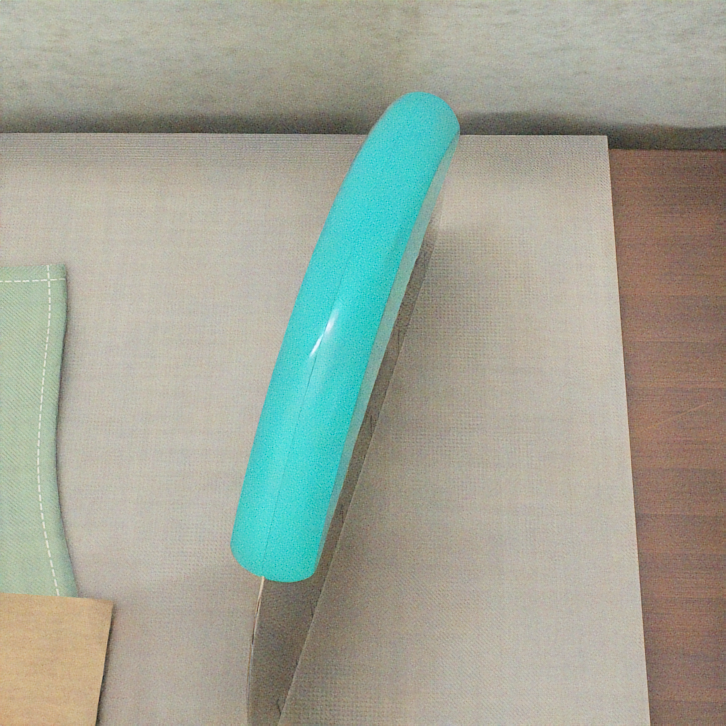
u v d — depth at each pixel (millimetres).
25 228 573
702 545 507
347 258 386
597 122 595
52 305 553
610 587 494
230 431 527
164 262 562
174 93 592
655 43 548
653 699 483
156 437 528
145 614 497
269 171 580
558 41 550
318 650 487
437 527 505
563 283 548
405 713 476
